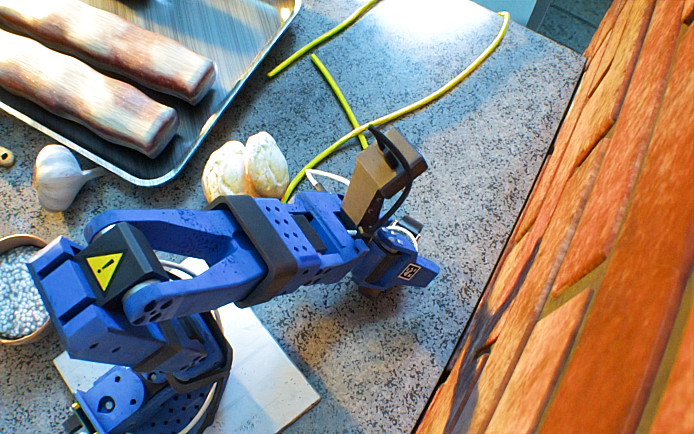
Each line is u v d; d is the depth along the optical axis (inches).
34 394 18.85
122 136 21.04
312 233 14.76
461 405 13.42
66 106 21.34
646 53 12.16
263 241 12.42
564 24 70.84
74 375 18.59
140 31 22.56
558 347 8.24
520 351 10.93
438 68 24.27
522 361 10.00
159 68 21.91
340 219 16.55
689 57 8.25
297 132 22.91
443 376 20.77
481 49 24.75
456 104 23.63
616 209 8.90
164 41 22.32
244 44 24.34
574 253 10.30
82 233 21.10
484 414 10.54
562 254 11.68
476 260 21.21
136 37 22.39
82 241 20.99
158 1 25.19
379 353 19.89
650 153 8.23
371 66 24.18
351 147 22.73
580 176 13.26
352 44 24.58
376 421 19.05
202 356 14.05
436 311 20.48
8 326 18.46
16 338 18.29
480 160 22.72
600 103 15.12
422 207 21.91
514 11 59.62
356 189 15.95
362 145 22.55
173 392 16.71
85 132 22.60
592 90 19.27
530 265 14.72
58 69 21.61
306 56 24.28
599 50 22.47
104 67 22.96
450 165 22.59
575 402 6.26
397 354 19.89
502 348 12.14
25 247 19.49
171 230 11.45
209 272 11.13
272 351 19.19
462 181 22.36
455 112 23.49
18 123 22.79
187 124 22.82
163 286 9.92
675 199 6.26
